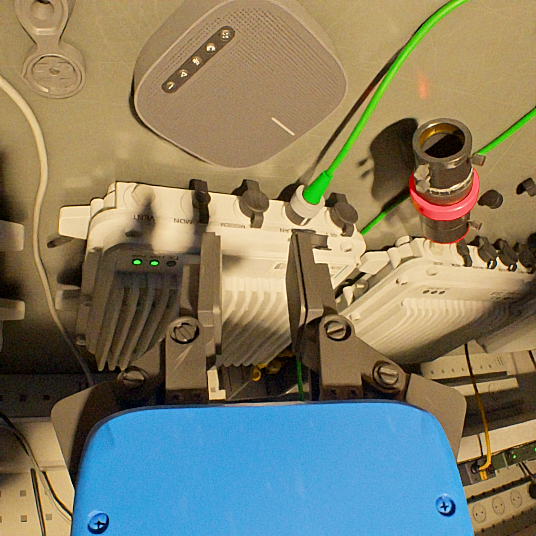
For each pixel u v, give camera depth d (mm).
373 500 101
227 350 519
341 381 134
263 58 259
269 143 322
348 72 317
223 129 302
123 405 133
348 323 148
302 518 97
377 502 101
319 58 266
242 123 300
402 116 366
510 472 1033
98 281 377
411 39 293
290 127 312
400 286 531
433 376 1093
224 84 270
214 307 148
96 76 279
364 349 148
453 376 1121
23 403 686
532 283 723
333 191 439
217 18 231
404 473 107
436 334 623
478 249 565
